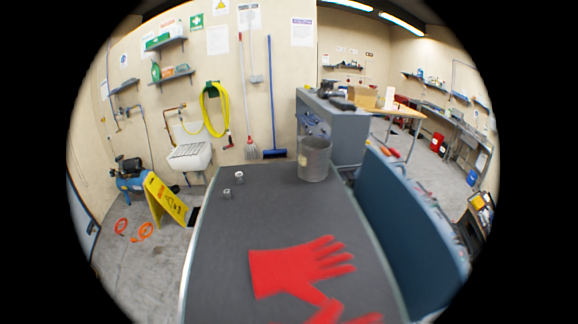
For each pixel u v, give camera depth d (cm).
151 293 72.9
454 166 209.5
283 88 143.1
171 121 145.3
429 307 14.4
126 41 74.2
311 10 98.7
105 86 94.2
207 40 106.3
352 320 17.9
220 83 132.8
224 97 141.2
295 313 20.7
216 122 154.5
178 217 136.0
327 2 259.6
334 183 50.9
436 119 272.8
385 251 41.1
